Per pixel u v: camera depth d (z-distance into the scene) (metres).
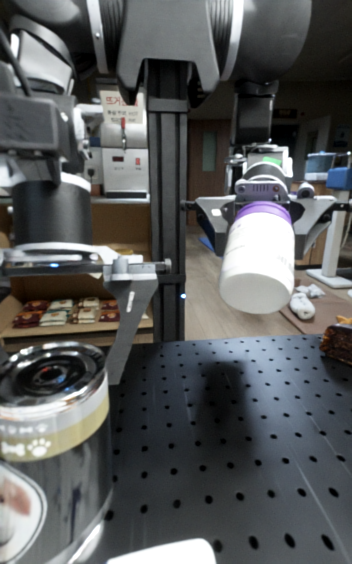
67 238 0.223
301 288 2.672
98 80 1.632
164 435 0.309
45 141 0.163
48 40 0.423
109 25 0.437
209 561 0.217
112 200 1.633
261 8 0.455
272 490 0.260
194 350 0.457
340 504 0.257
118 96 1.665
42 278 2.198
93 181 2.068
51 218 0.219
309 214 0.284
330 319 2.161
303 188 0.310
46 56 0.424
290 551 0.229
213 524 0.237
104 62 0.467
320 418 0.333
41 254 0.226
